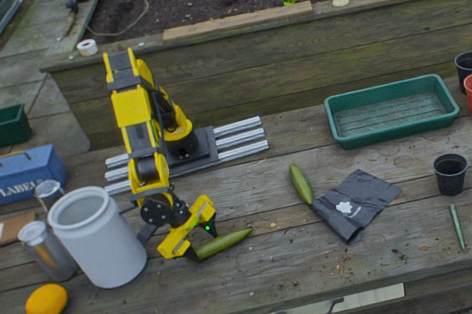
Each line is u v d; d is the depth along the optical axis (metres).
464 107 1.694
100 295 1.313
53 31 4.460
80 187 1.626
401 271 1.261
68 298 1.317
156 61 2.718
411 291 1.361
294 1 2.950
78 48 2.637
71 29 2.898
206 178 1.588
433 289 1.375
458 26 2.908
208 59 2.763
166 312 1.253
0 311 1.312
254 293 1.263
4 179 1.552
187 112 2.939
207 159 1.608
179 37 2.641
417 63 3.009
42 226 1.284
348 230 1.341
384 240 1.335
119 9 3.236
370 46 2.886
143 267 1.355
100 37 2.940
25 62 4.105
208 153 1.605
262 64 2.838
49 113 3.523
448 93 1.663
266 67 2.852
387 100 1.764
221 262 1.345
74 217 1.298
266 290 1.266
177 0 3.198
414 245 1.313
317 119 1.739
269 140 1.687
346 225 1.353
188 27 2.700
